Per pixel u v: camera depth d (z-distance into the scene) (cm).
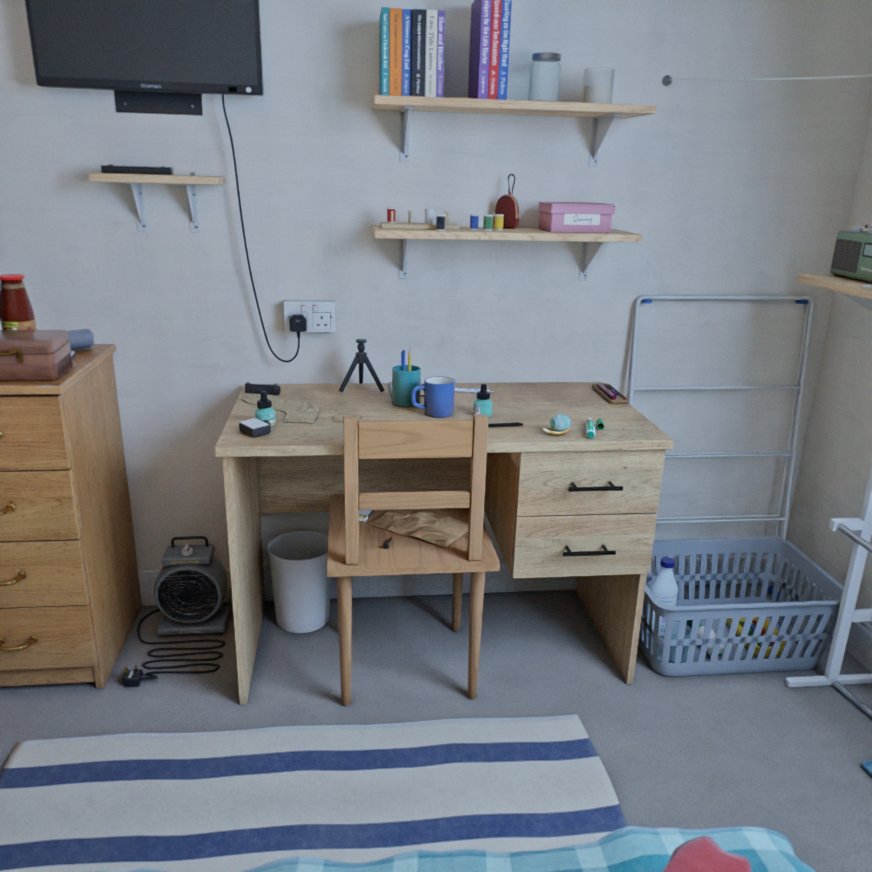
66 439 183.4
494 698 208.2
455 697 208.1
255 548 226.4
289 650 226.4
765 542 248.4
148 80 192.9
